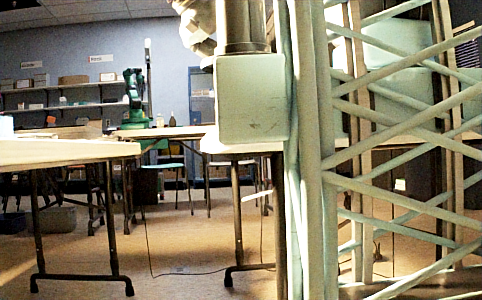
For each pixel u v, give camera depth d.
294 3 0.376
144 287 1.893
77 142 1.065
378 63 0.531
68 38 7.132
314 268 0.373
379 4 0.535
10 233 3.172
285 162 0.494
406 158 0.490
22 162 0.751
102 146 1.282
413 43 0.523
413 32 0.523
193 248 2.669
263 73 0.414
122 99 7.229
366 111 0.396
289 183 0.492
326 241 0.392
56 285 1.894
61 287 1.867
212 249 2.622
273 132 0.414
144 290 1.848
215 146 0.812
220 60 0.414
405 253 2.166
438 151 0.922
